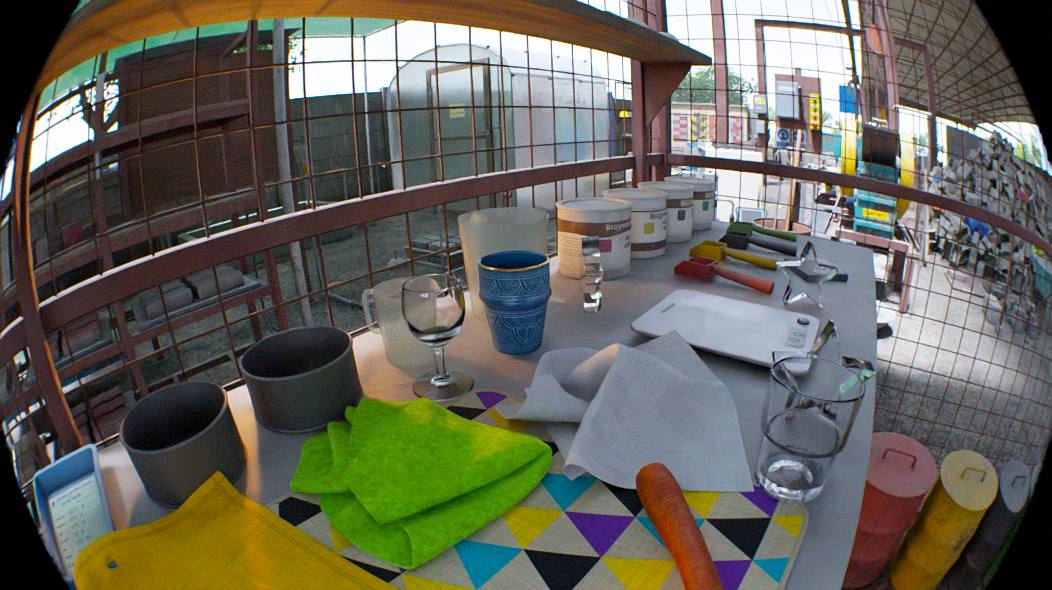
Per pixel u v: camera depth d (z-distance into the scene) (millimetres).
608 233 763
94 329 1258
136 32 264
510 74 4977
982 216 743
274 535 281
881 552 857
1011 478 603
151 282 403
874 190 962
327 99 5792
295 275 1900
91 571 152
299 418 406
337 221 589
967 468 737
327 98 5787
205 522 282
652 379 403
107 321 1479
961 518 658
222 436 327
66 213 3172
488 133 5386
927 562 739
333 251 4733
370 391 484
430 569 268
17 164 154
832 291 706
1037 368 1513
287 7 391
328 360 512
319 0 397
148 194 2191
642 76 1096
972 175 3866
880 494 837
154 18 258
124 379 2147
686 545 251
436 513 310
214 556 249
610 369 389
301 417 406
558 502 326
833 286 729
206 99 2346
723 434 388
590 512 314
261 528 285
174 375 1915
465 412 441
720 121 6058
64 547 162
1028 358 1687
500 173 820
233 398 463
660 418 394
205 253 453
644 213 870
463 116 5599
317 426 416
